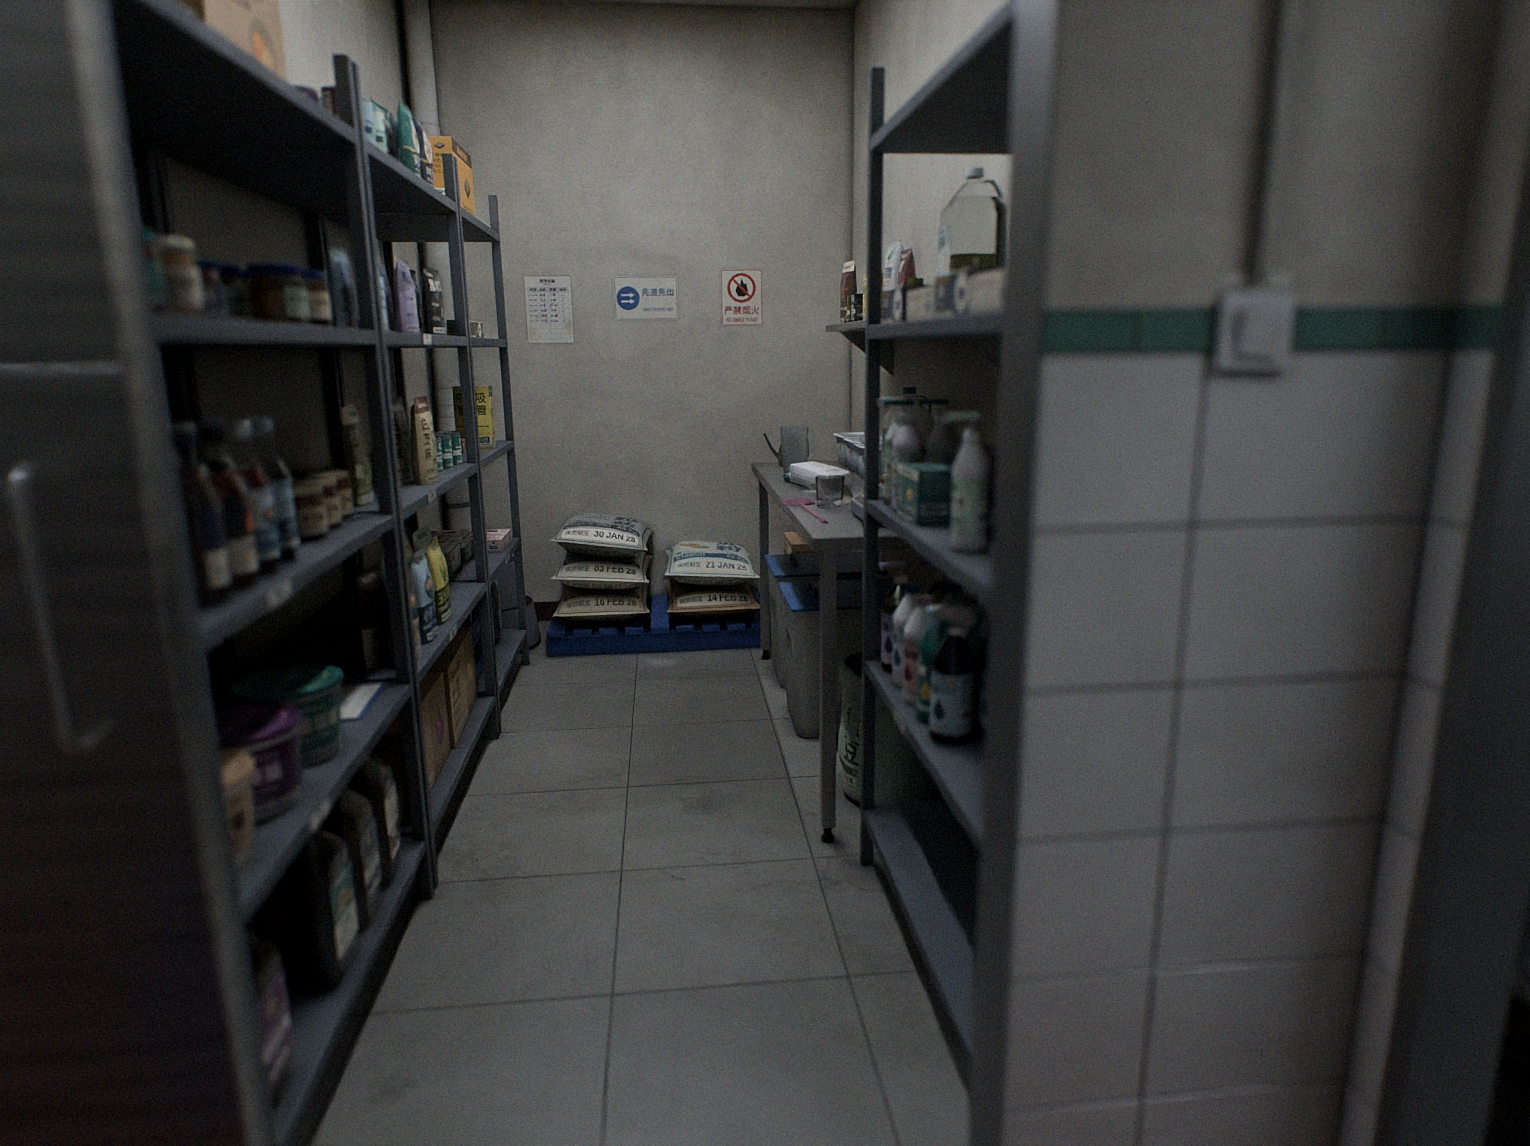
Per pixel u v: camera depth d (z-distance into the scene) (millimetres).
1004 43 1385
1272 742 1236
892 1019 1950
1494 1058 1258
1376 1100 1311
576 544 4196
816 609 3232
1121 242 1074
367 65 3663
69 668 1004
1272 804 1256
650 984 2066
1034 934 1261
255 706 1712
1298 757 1245
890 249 3008
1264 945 1304
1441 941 1208
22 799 1029
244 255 2510
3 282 918
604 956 2163
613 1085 1783
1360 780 1262
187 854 1062
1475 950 1216
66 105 891
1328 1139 1390
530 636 4386
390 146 2603
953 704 1847
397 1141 1662
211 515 1369
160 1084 1119
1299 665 1215
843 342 4715
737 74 4397
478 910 2347
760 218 4546
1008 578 1212
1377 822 1279
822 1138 1658
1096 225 1067
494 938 2235
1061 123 1039
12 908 1054
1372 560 1194
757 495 4837
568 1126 1690
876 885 2437
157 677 1016
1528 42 1028
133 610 998
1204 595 1180
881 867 2521
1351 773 1258
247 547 1474
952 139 2021
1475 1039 1248
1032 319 1105
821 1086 1775
